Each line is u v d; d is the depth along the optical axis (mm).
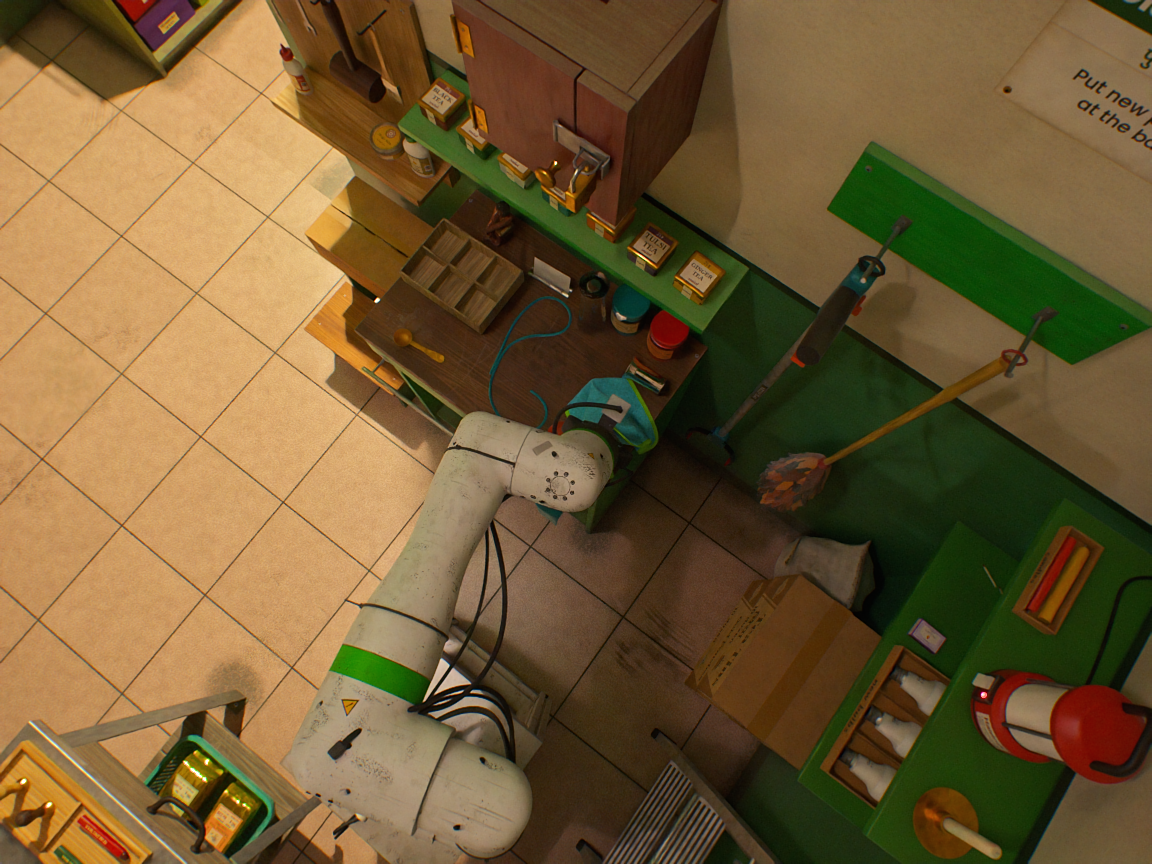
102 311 2334
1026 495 1161
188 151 2471
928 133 709
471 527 990
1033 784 955
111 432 2241
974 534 1330
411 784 818
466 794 826
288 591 2131
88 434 2239
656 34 718
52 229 2401
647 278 1114
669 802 1770
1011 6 564
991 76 621
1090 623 1004
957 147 702
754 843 1295
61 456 2223
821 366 1236
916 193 761
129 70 2545
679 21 722
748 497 2200
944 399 924
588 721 2050
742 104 838
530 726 1480
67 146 2474
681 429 2063
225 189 2438
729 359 1453
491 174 1155
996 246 751
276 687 2068
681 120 867
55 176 2447
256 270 2369
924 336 984
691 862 1514
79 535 2167
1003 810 948
